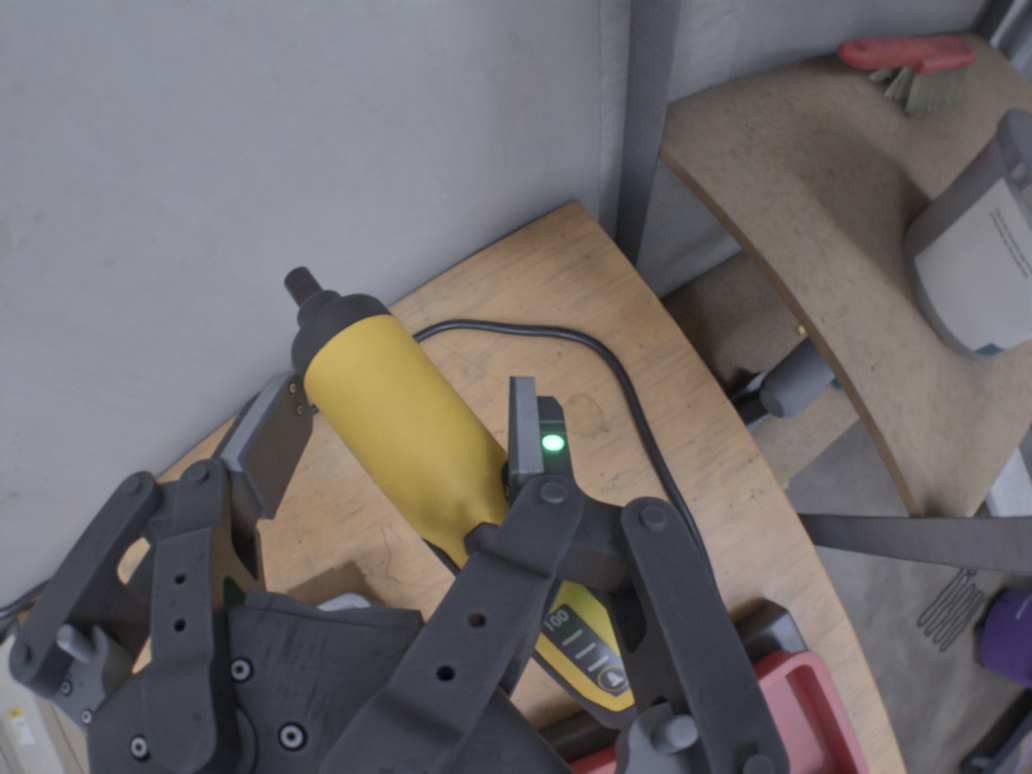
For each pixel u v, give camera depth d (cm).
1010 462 68.3
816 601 21.5
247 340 25.1
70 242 11.6
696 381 26.1
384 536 26.7
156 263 16.0
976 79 22.2
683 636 5.6
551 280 29.2
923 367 18.2
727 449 24.9
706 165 23.1
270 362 28.5
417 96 17.0
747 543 23.3
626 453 25.8
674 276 58.7
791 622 19.1
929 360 18.2
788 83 24.1
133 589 7.0
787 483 103.2
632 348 27.2
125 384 20.5
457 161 22.2
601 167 28.8
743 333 60.9
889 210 20.6
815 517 28.9
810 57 25.0
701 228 48.1
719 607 6.0
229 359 25.4
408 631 5.8
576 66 19.4
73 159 9.2
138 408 22.9
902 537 18.3
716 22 19.1
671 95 24.4
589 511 8.3
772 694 17.9
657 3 14.8
